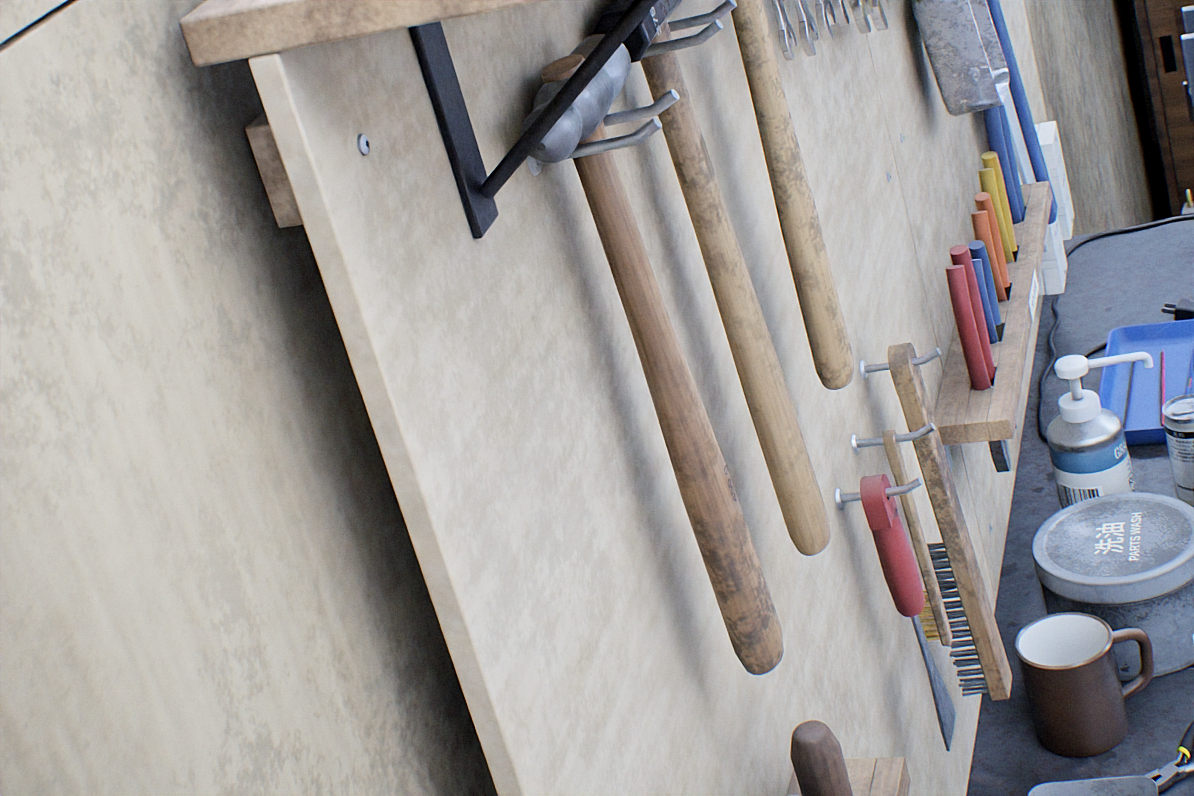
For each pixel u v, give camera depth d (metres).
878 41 1.650
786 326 1.265
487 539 0.803
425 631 0.842
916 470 1.561
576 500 0.897
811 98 1.409
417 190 0.787
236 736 0.697
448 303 0.799
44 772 0.597
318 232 0.721
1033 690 1.693
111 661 0.635
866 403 1.437
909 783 1.133
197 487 0.695
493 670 0.791
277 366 0.758
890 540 1.314
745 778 1.065
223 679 0.694
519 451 0.845
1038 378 2.315
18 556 0.600
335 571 0.777
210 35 0.700
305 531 0.760
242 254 0.745
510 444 0.837
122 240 0.673
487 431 0.817
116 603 0.642
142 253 0.683
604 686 0.898
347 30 0.685
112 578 0.642
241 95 0.760
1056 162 2.313
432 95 0.808
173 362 0.692
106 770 0.625
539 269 0.894
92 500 0.638
